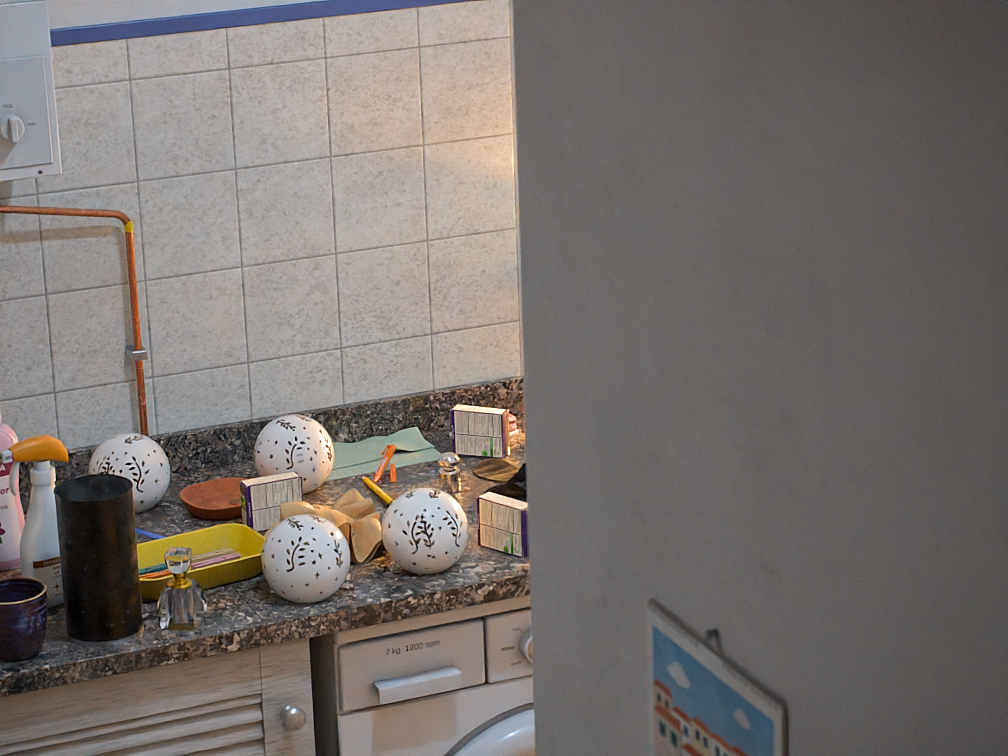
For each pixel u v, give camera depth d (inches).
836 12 65.23
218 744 144.02
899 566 66.48
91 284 159.73
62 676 138.46
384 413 168.66
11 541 149.88
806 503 70.48
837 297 67.30
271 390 166.06
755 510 73.27
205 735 143.86
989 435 61.75
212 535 151.16
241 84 159.90
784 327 70.13
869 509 67.43
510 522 149.36
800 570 71.37
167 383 163.30
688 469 76.78
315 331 166.10
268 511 154.46
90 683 140.05
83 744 141.19
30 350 159.41
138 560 149.00
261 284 163.88
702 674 77.55
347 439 168.17
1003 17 58.67
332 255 165.15
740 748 75.96
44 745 140.14
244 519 154.56
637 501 80.37
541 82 82.23
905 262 64.02
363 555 149.93
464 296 169.36
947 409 63.27
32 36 145.04
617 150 77.93
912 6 62.02
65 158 157.03
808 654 71.68
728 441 74.15
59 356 160.20
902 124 63.20
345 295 166.21
